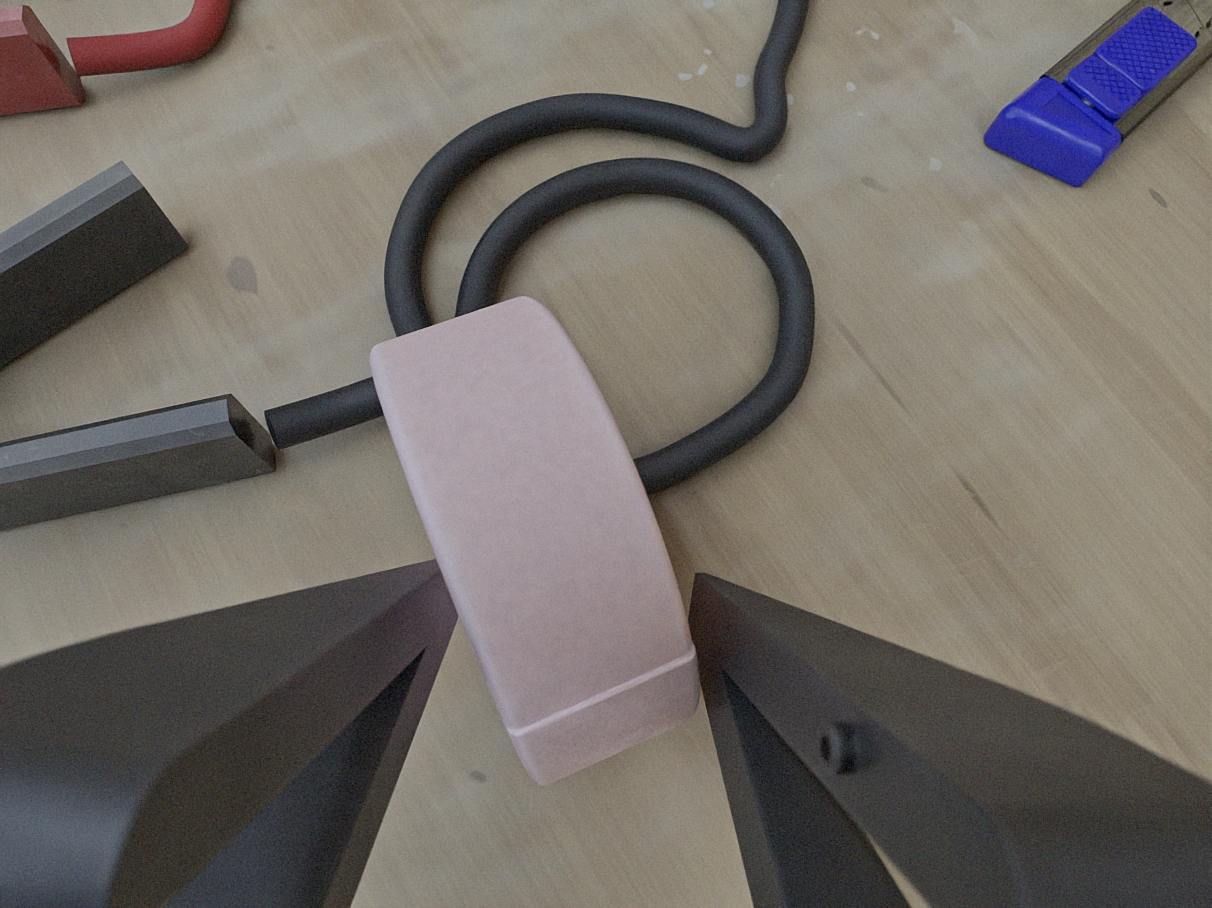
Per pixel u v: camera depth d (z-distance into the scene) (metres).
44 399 0.159
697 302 0.177
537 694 0.090
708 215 0.185
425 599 0.099
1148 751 0.058
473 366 0.095
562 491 0.088
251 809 0.057
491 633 0.086
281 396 0.162
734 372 0.171
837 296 0.180
